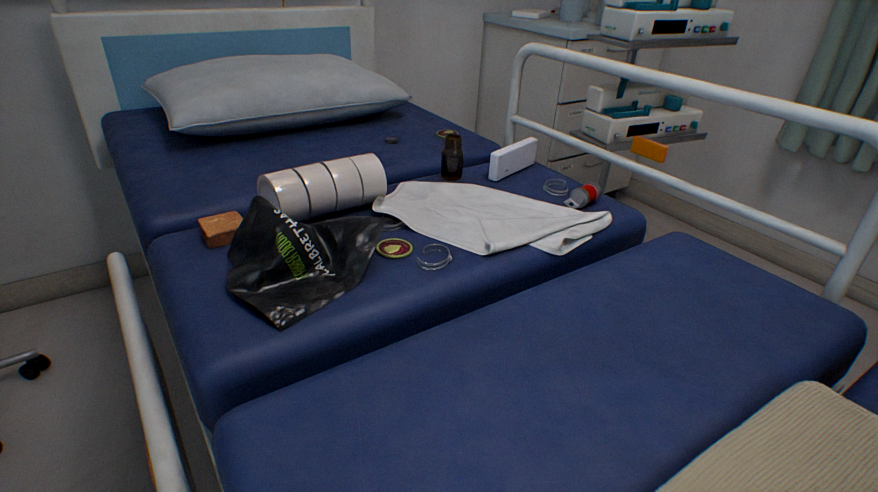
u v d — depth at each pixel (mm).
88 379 1456
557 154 2125
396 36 2040
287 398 556
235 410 544
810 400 559
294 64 1344
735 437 509
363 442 511
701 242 900
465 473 486
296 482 471
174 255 791
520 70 1265
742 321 708
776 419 533
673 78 935
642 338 668
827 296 814
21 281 1677
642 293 756
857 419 539
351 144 1253
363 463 491
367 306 705
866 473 482
